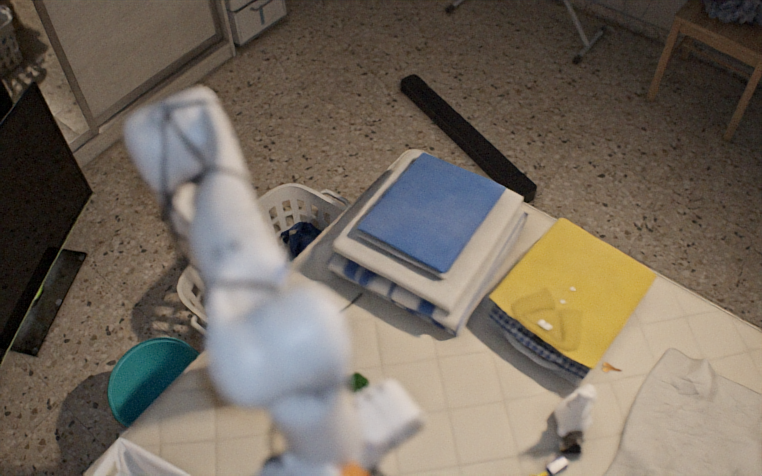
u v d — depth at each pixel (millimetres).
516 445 1155
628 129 2540
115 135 2539
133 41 2424
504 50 2892
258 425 1190
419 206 1342
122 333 1974
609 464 1122
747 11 2207
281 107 2657
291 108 2651
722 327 1297
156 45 2537
